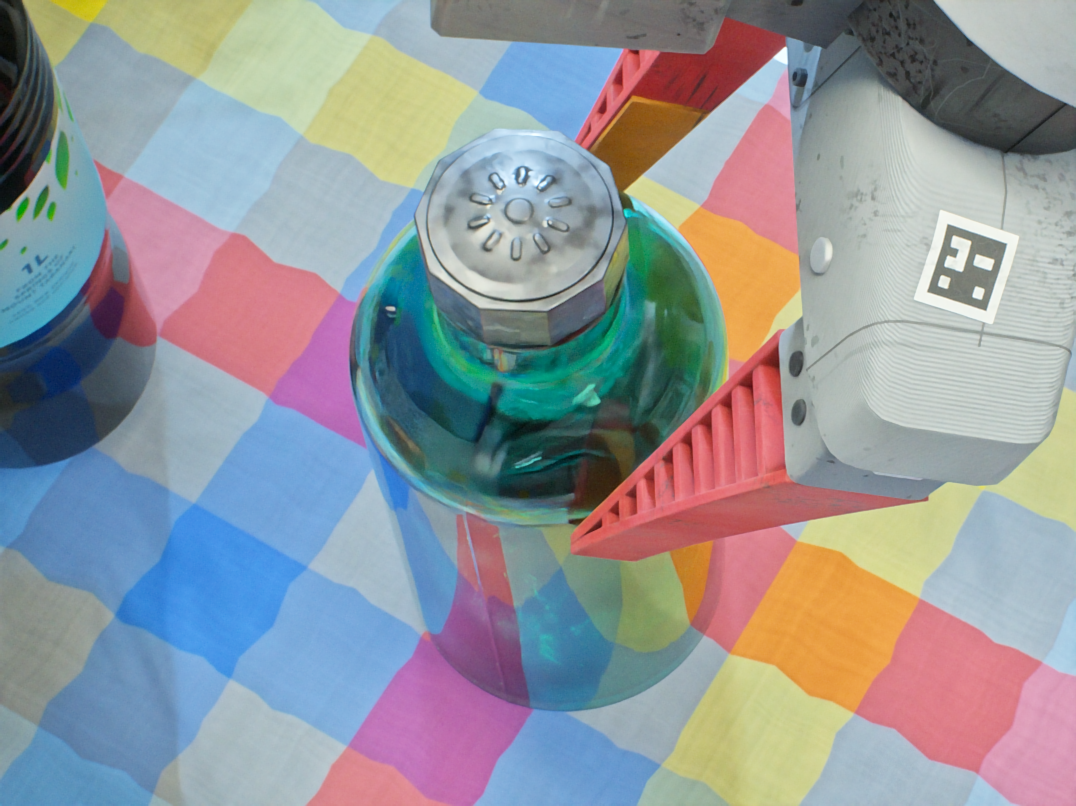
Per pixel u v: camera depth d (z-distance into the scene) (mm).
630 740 696
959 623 709
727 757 695
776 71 766
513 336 541
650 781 692
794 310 740
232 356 731
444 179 539
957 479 473
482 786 691
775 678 702
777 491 494
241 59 764
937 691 702
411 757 693
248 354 732
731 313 739
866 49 456
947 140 458
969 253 457
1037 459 726
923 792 692
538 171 539
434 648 703
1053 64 425
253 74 762
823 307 467
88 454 721
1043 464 725
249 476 719
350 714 697
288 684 699
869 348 455
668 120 587
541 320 534
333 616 706
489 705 698
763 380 501
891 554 715
